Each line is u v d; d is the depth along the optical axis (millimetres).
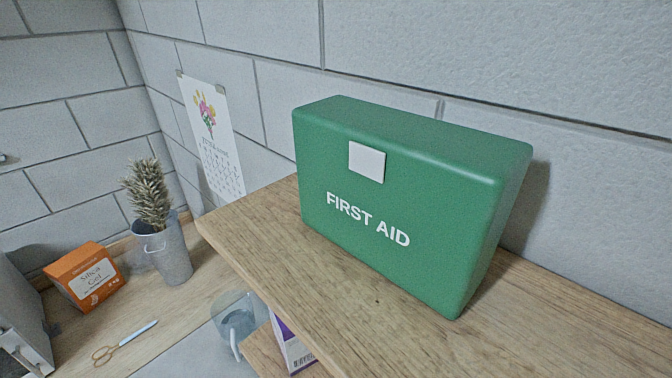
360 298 301
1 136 965
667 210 243
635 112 233
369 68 395
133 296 1173
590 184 273
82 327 1065
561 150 278
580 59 244
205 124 889
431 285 272
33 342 887
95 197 1219
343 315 285
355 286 313
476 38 291
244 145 763
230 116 753
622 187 257
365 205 291
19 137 995
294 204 437
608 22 224
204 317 1093
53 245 1177
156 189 970
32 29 926
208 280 1234
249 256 351
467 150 225
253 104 647
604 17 225
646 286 274
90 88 1078
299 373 538
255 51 563
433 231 244
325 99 337
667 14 203
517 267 332
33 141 1023
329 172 310
